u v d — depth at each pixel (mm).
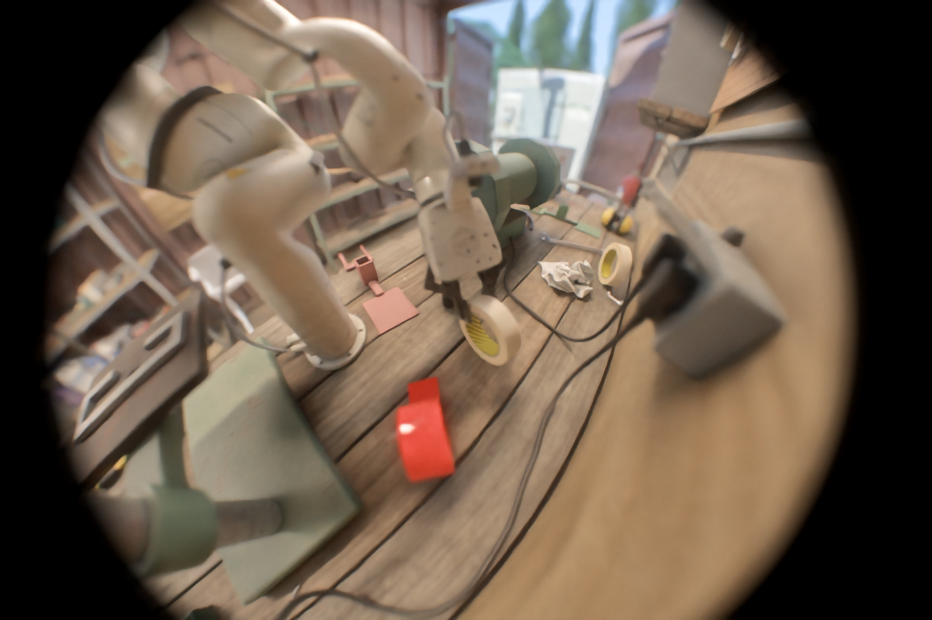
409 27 1063
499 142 4561
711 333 94
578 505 156
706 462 70
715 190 180
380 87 122
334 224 1915
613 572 70
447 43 1331
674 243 147
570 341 376
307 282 229
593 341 375
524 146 489
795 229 53
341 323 314
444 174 227
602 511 123
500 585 137
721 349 92
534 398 309
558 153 1283
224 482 175
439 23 1179
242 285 1443
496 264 283
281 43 74
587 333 387
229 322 205
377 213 2117
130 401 88
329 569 154
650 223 555
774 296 66
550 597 87
